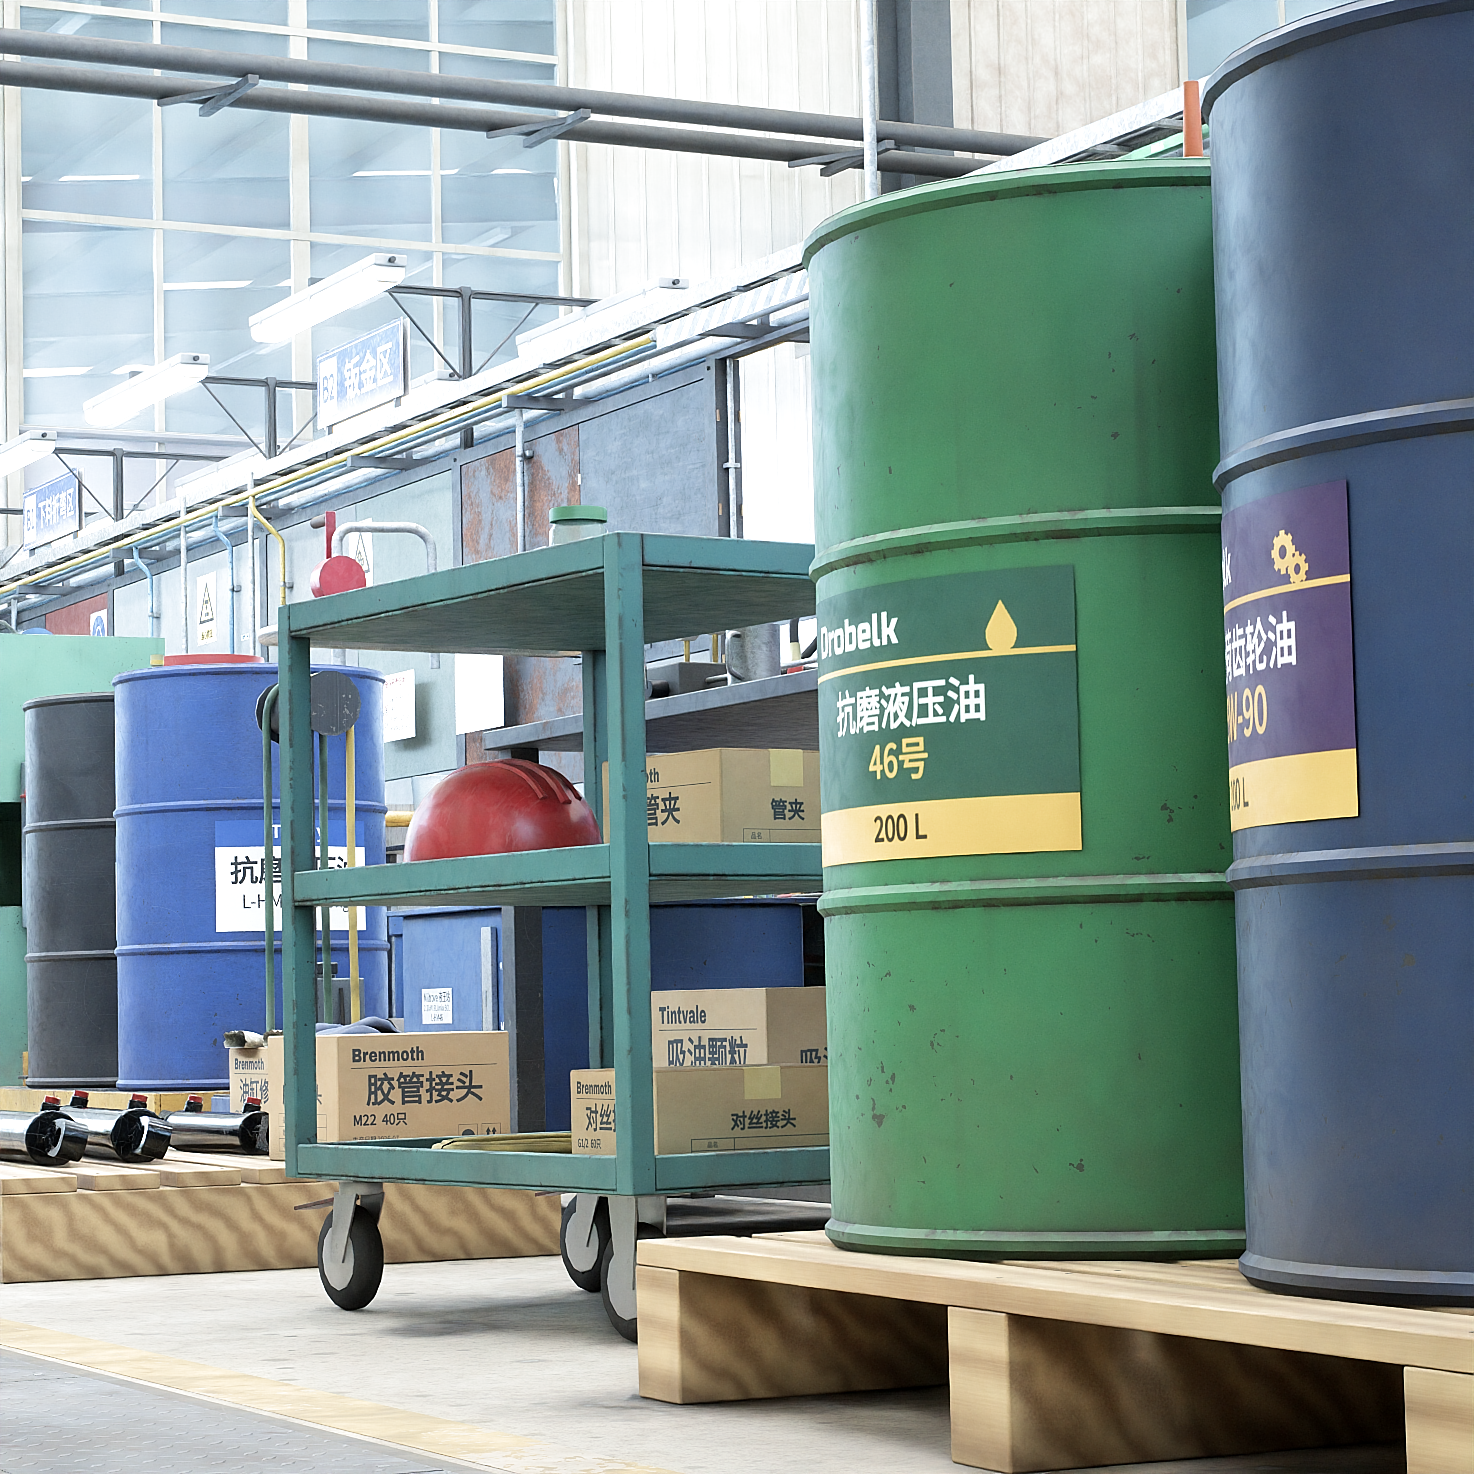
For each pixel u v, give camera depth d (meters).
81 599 17.452
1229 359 2.636
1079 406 2.942
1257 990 2.585
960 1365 2.749
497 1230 5.173
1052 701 2.932
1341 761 2.480
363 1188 4.291
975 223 2.987
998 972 2.941
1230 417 2.635
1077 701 2.927
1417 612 2.438
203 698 7.578
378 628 4.301
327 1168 4.261
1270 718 2.555
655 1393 3.249
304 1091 4.337
